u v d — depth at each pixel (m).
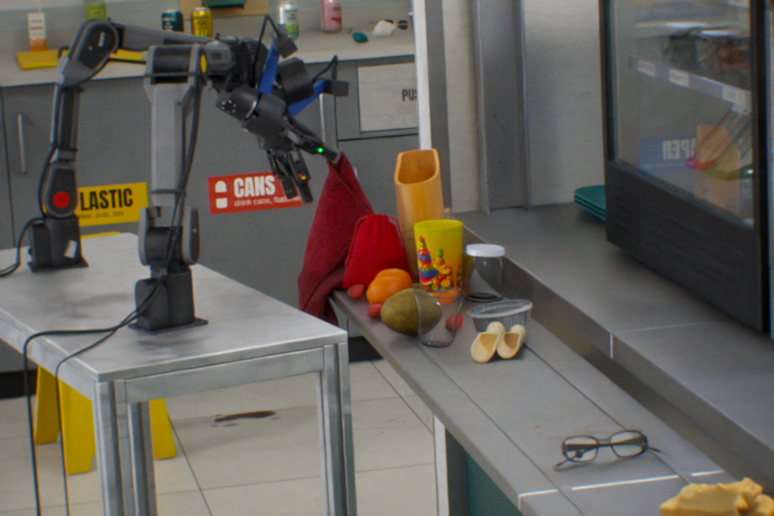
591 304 3.310
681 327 3.141
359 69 6.469
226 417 6.166
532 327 3.422
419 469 5.596
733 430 2.673
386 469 5.612
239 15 6.948
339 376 3.321
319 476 5.587
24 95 6.283
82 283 3.754
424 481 5.496
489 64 4.052
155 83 3.439
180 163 3.381
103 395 3.159
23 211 6.345
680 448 2.759
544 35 4.070
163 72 3.425
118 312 3.521
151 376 3.189
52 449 5.950
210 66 3.563
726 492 2.416
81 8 6.865
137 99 6.350
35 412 6.330
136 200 6.404
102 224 6.398
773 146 2.921
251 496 5.453
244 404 6.292
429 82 4.042
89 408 5.737
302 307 3.814
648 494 2.587
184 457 5.811
